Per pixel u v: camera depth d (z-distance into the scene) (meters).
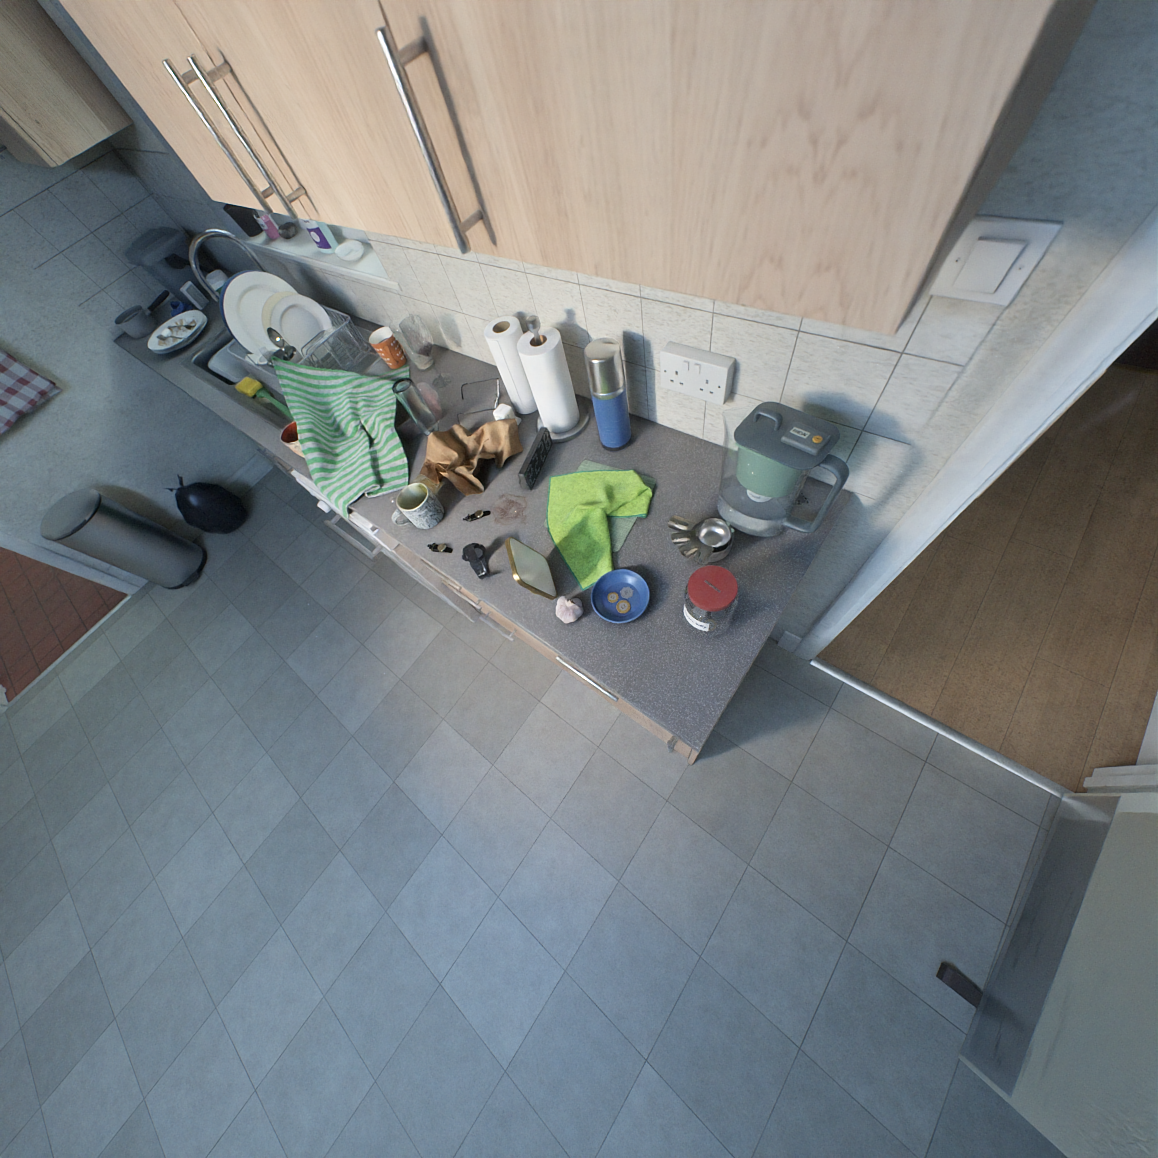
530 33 0.329
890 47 0.234
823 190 0.297
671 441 1.039
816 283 0.344
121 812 1.918
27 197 1.693
